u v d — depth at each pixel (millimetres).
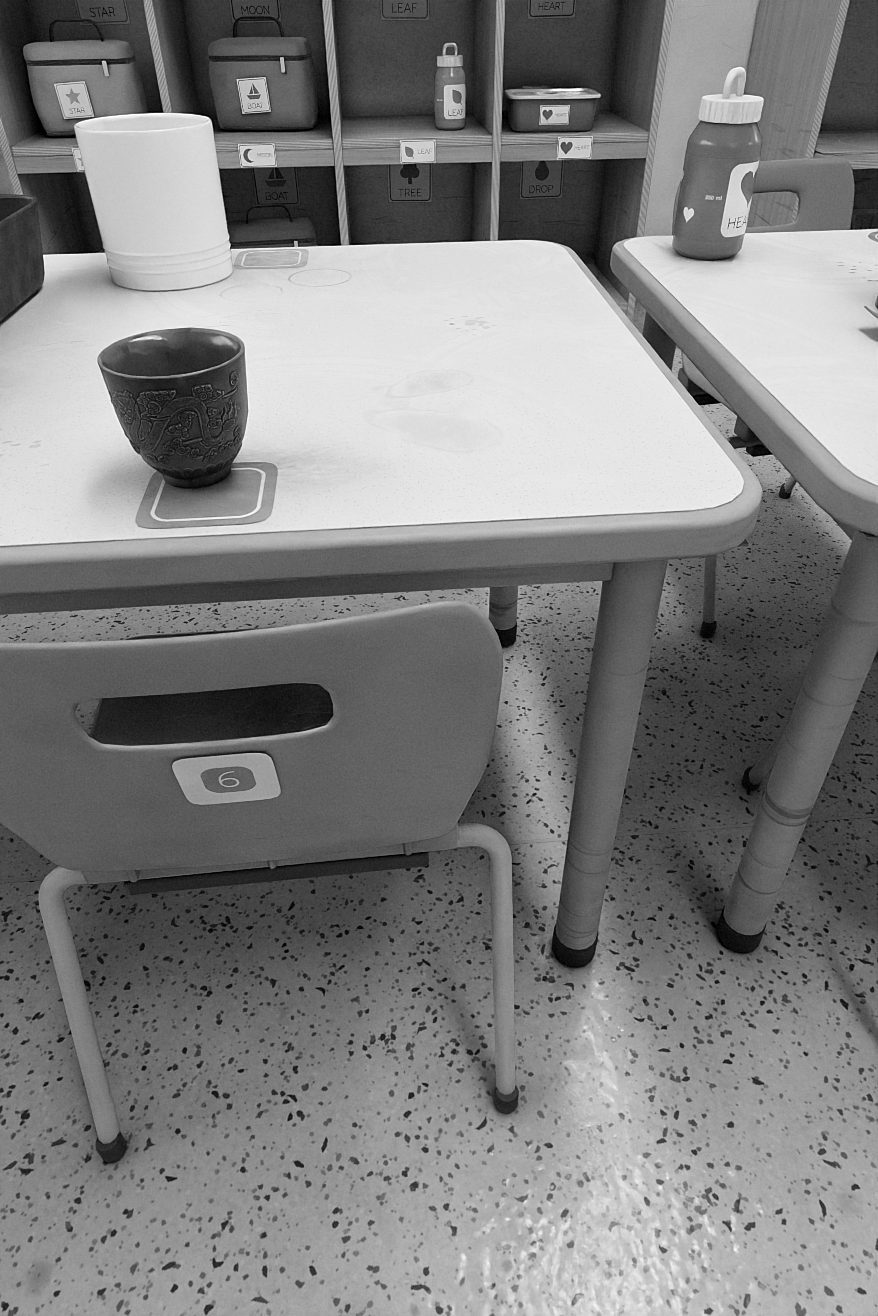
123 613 1225
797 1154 660
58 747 387
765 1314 581
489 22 1722
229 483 473
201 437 437
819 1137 669
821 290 747
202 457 447
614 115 2002
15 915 833
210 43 1756
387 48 1946
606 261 2168
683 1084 702
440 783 465
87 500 460
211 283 776
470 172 2120
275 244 1962
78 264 834
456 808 495
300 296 746
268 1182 647
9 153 1715
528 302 727
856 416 537
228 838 475
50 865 880
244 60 1759
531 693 1082
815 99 1738
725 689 1085
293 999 763
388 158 1778
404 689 384
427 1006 756
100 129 749
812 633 1175
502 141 1780
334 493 464
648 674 1110
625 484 469
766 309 707
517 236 2224
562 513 445
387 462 492
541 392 572
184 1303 589
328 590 507
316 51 1938
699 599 1240
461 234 2209
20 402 566
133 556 423
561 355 626
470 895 847
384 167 2097
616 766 614
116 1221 628
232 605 1238
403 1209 633
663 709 1057
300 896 848
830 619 568
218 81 1778
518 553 441
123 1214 632
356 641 350
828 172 1161
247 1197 640
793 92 1824
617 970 782
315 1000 762
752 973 779
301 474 481
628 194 1956
